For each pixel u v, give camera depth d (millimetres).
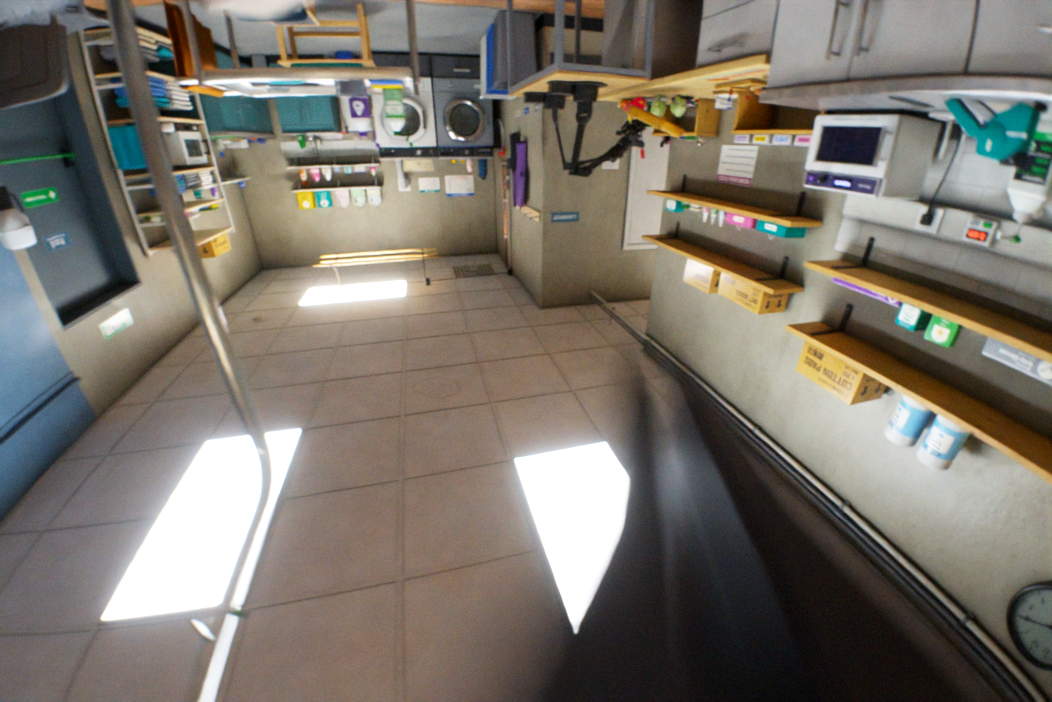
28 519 1749
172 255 3613
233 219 4972
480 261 6215
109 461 2177
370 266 5938
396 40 4001
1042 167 839
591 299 4486
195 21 1130
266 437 606
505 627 1480
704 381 2766
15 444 1873
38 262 2289
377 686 1283
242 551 498
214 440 2371
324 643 1399
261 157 5157
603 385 3035
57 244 2454
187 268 465
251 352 3452
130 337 2950
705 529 53
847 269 1542
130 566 1587
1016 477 1123
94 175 2705
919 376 1371
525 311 4371
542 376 3154
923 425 1328
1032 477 1075
